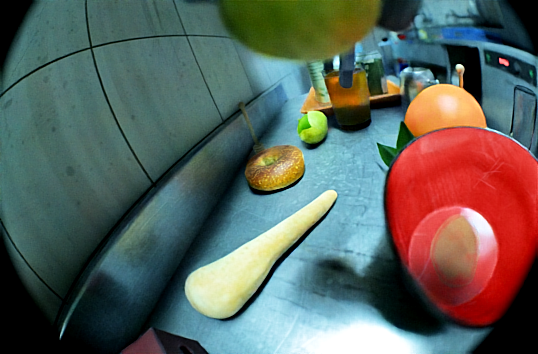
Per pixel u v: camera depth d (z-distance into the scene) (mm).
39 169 54
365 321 67
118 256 101
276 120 514
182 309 107
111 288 78
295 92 1075
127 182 155
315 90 434
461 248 60
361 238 128
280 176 218
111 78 141
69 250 65
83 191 101
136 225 131
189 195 207
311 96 541
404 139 118
